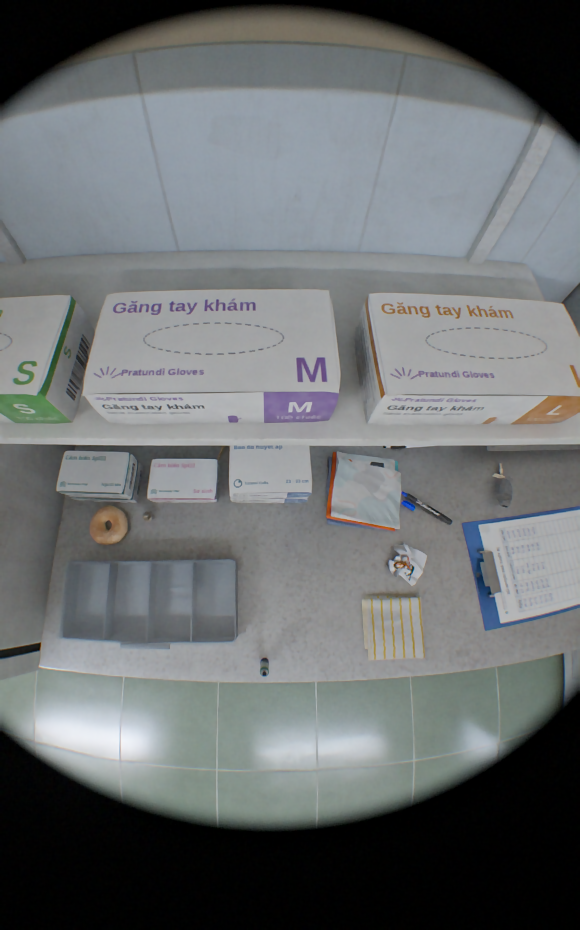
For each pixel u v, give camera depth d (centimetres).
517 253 47.2
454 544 75.6
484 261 48.2
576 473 82.3
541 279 51.3
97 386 31.1
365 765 122.8
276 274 46.2
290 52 27.4
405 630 67.6
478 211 41.8
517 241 45.4
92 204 41.1
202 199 41.3
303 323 34.3
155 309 34.9
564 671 133.2
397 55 26.9
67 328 35.0
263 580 72.5
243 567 73.5
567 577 71.6
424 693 134.4
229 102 31.6
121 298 35.5
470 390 31.3
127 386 31.1
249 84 30.1
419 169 37.5
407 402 32.3
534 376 32.0
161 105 31.5
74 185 38.7
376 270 46.8
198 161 37.1
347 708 132.6
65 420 36.2
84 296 44.5
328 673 65.1
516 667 137.1
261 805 115.7
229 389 31.1
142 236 45.9
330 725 129.9
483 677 136.1
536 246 45.8
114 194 40.2
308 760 124.1
